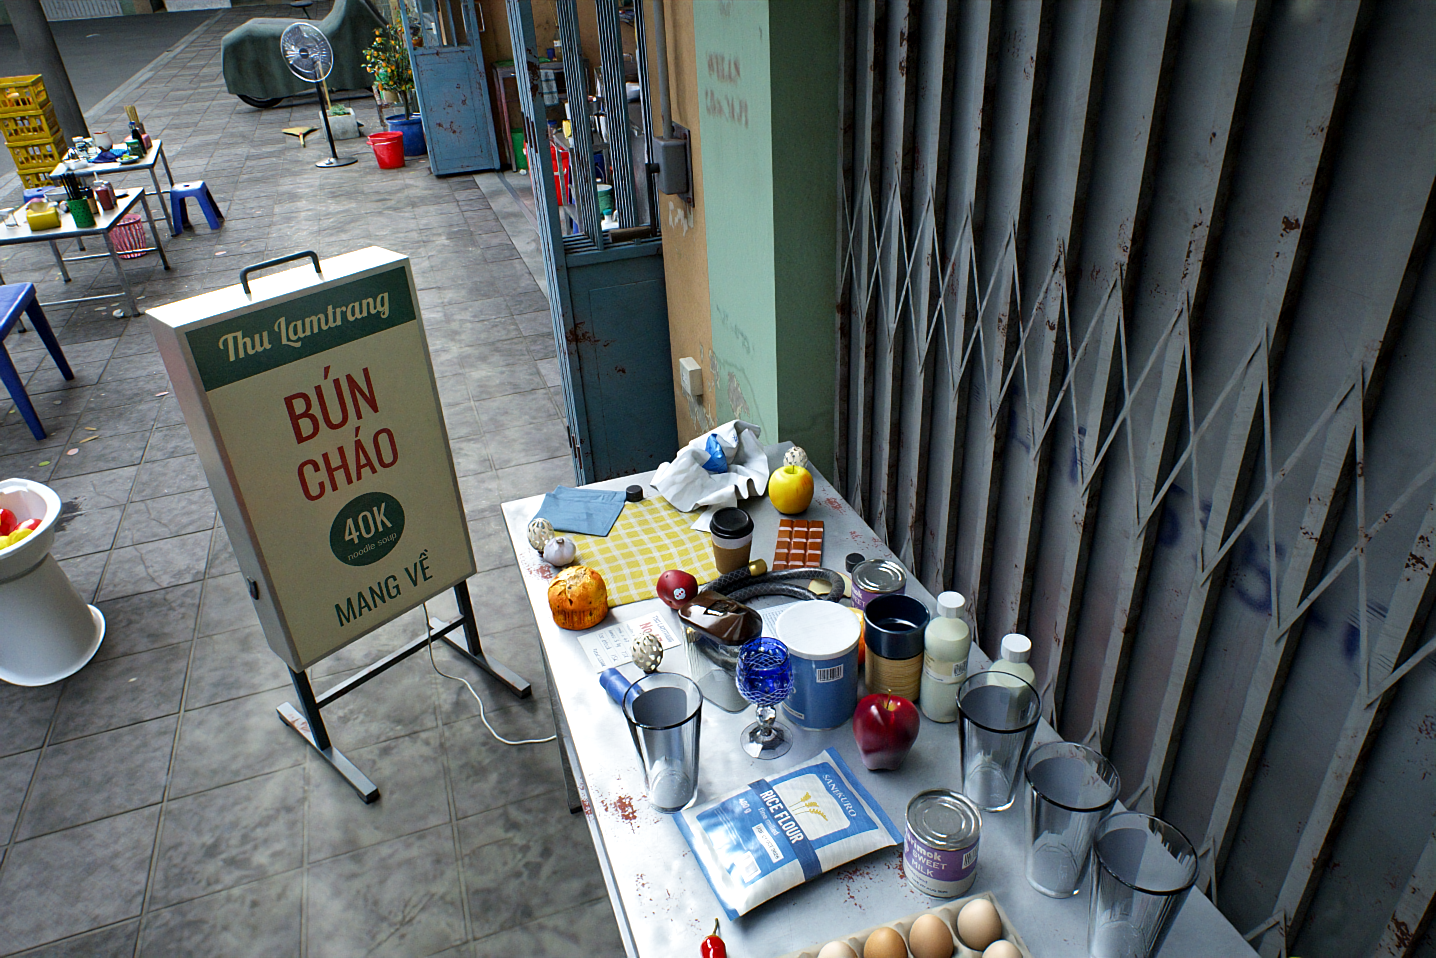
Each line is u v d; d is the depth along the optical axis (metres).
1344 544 0.932
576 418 2.732
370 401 1.963
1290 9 0.867
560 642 1.374
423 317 4.713
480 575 2.831
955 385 1.504
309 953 1.810
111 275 5.543
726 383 2.253
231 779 2.193
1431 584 0.837
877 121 1.586
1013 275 1.307
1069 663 1.405
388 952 1.804
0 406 4.037
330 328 1.850
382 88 7.700
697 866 1.042
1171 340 1.056
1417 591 0.844
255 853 2.015
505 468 3.381
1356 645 0.943
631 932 0.980
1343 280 0.874
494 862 1.965
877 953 0.894
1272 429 0.983
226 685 2.468
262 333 1.757
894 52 1.516
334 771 2.199
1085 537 1.289
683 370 2.465
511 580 2.798
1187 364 1.039
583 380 2.690
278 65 10.214
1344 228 0.863
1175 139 1.023
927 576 1.795
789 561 1.506
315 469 1.919
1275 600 0.993
